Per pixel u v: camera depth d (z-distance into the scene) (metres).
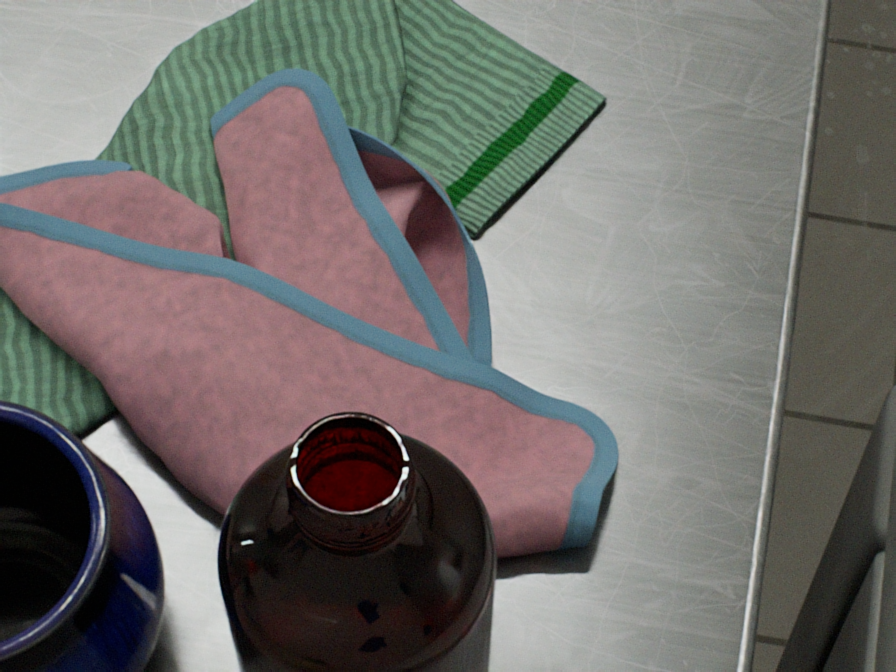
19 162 0.611
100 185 0.590
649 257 0.597
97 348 0.552
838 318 1.629
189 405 0.542
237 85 0.618
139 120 0.606
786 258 0.598
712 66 0.636
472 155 0.609
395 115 0.612
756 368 0.577
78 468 0.482
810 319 1.628
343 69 0.618
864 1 1.811
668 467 0.560
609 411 0.569
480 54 0.632
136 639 0.488
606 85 0.631
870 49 1.781
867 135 1.729
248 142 0.592
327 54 0.620
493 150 0.610
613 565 0.543
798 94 0.631
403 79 0.615
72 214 0.590
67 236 0.574
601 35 0.642
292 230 0.577
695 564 0.544
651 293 0.590
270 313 0.557
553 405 0.568
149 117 0.606
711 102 0.628
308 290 0.569
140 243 0.573
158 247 0.571
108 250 0.572
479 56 0.631
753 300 0.589
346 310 0.569
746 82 0.633
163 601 0.503
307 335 0.558
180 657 0.527
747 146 0.619
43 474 0.530
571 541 0.536
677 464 0.560
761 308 0.588
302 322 0.559
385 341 0.565
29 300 0.567
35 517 0.535
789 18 0.647
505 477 0.553
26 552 0.534
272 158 0.585
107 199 0.587
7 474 0.531
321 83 0.595
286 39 0.622
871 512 0.646
